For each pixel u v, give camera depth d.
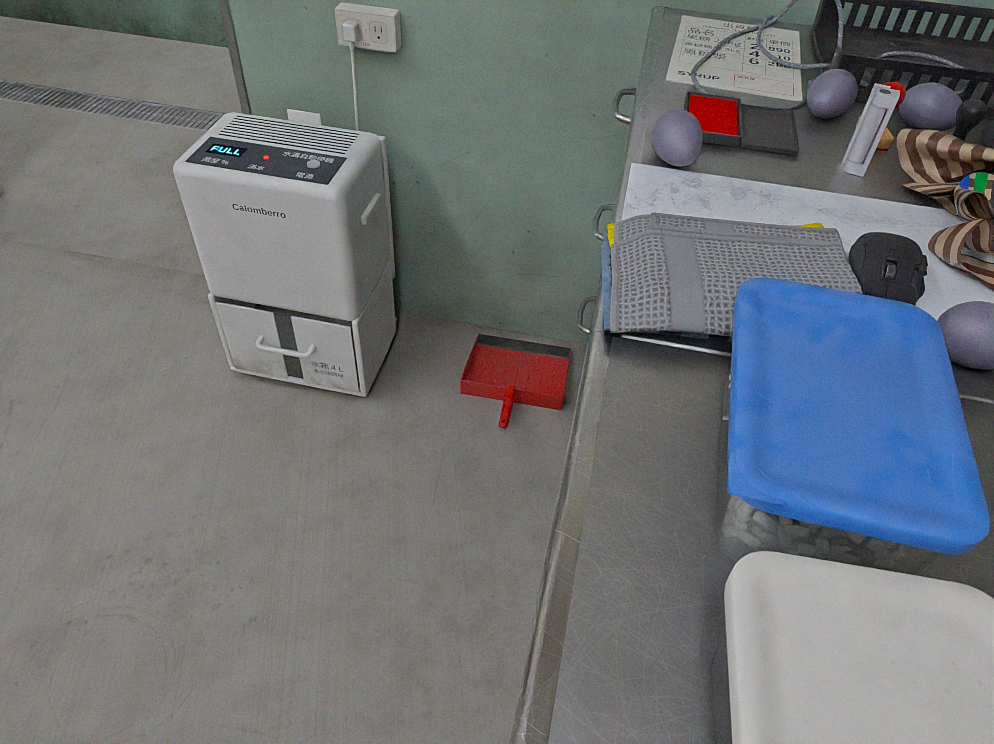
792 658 0.370
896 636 0.380
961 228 0.747
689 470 0.567
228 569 1.416
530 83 1.447
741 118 0.947
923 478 0.453
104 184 2.326
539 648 0.465
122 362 1.788
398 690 1.269
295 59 1.522
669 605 0.488
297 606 1.369
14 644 1.299
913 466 0.459
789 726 0.347
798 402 0.494
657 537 0.524
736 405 0.485
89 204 2.246
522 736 0.428
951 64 1.114
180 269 2.045
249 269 1.490
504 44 1.405
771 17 1.209
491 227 1.707
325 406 1.715
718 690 0.442
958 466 0.456
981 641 0.380
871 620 0.386
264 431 1.656
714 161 0.899
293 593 1.387
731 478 0.443
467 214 1.697
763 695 0.353
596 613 0.482
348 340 1.571
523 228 1.689
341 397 1.736
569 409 1.738
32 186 2.302
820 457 0.461
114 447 1.608
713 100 0.984
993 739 0.347
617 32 1.344
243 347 1.665
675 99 1.013
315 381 1.693
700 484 0.558
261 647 1.312
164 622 1.338
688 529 0.530
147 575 1.401
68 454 1.590
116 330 1.865
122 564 1.415
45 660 1.282
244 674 1.278
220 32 3.036
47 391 1.714
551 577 0.500
